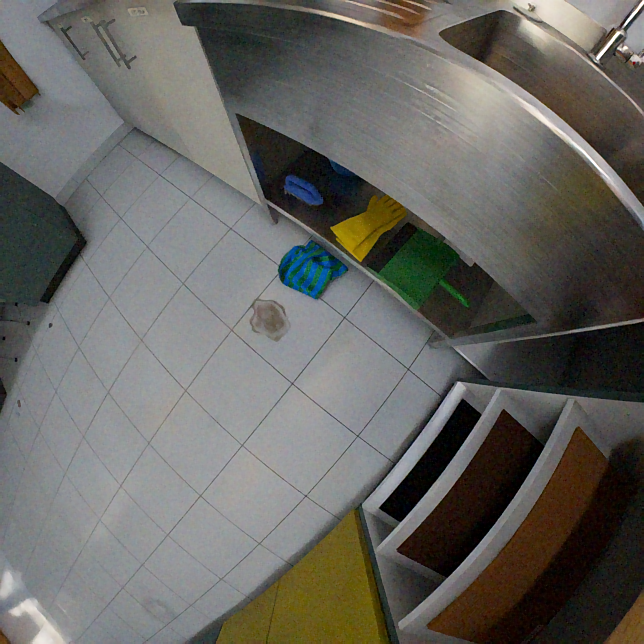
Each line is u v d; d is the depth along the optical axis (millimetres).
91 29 336
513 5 207
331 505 819
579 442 305
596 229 163
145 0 216
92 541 748
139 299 955
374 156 327
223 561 767
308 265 933
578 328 291
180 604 708
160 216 1022
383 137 285
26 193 675
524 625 233
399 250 763
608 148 267
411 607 338
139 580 723
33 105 561
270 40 224
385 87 215
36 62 431
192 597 721
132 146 1122
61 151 857
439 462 728
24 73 415
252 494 826
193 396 889
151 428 864
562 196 175
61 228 810
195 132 673
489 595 260
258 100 355
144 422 868
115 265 985
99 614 644
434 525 500
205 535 789
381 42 163
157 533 781
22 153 661
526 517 296
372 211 775
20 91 445
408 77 184
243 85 335
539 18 191
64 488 794
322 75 244
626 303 182
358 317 936
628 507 276
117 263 986
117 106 884
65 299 961
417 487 715
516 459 523
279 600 554
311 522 806
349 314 938
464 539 488
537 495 303
